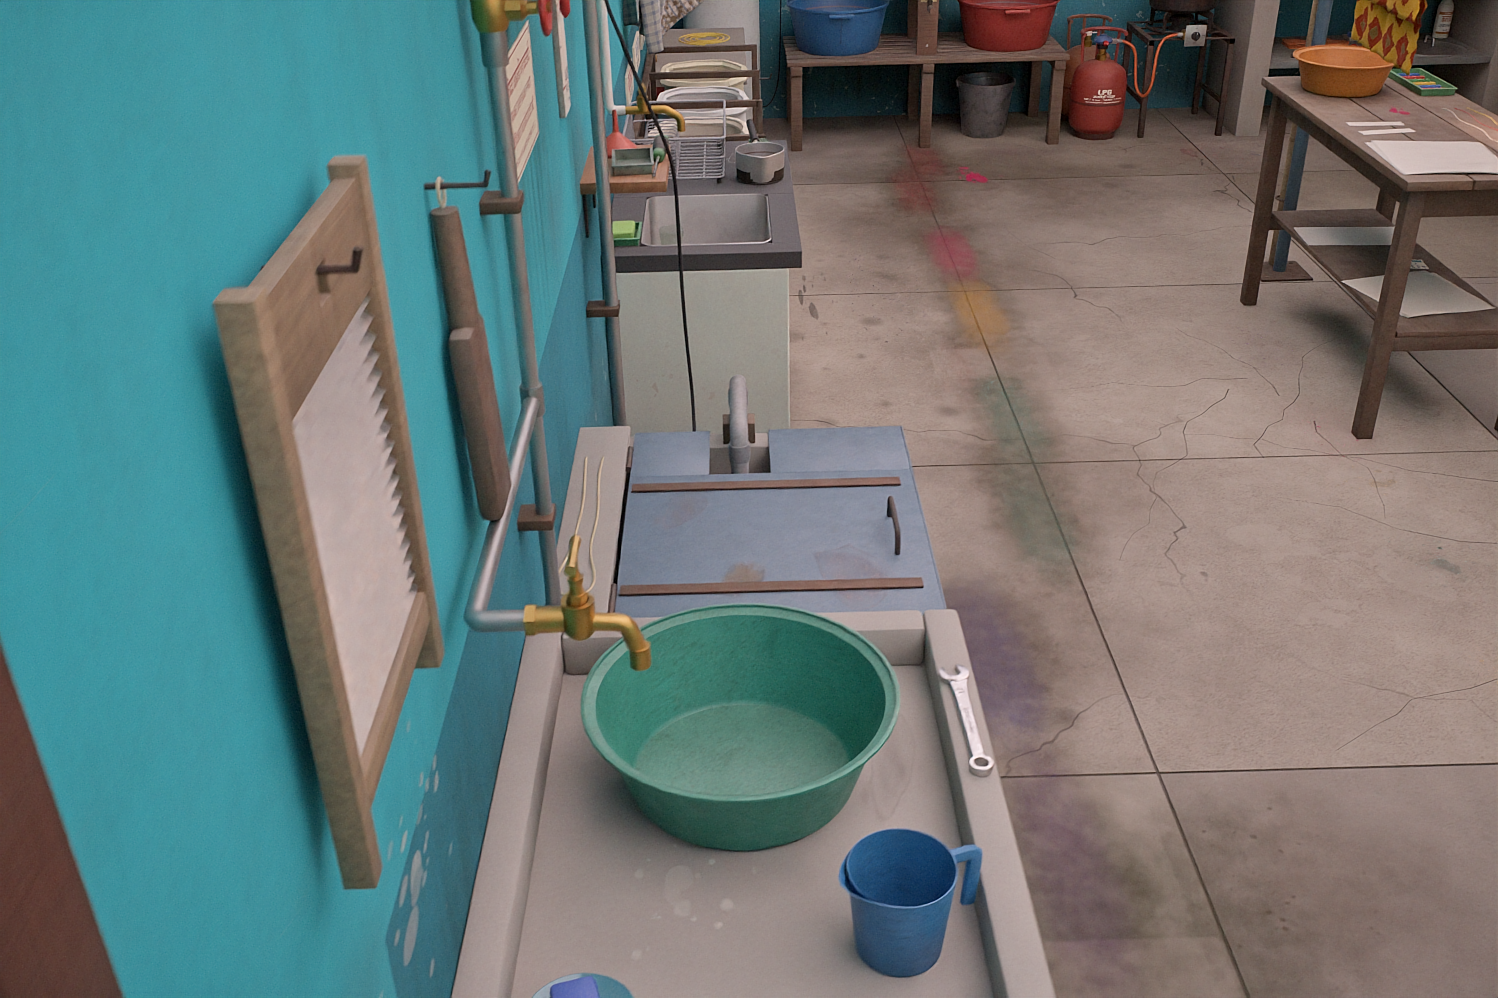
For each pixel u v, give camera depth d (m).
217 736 0.814
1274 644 3.100
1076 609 3.233
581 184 2.784
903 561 2.260
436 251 1.424
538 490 1.894
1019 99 6.953
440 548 1.424
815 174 6.160
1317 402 4.125
